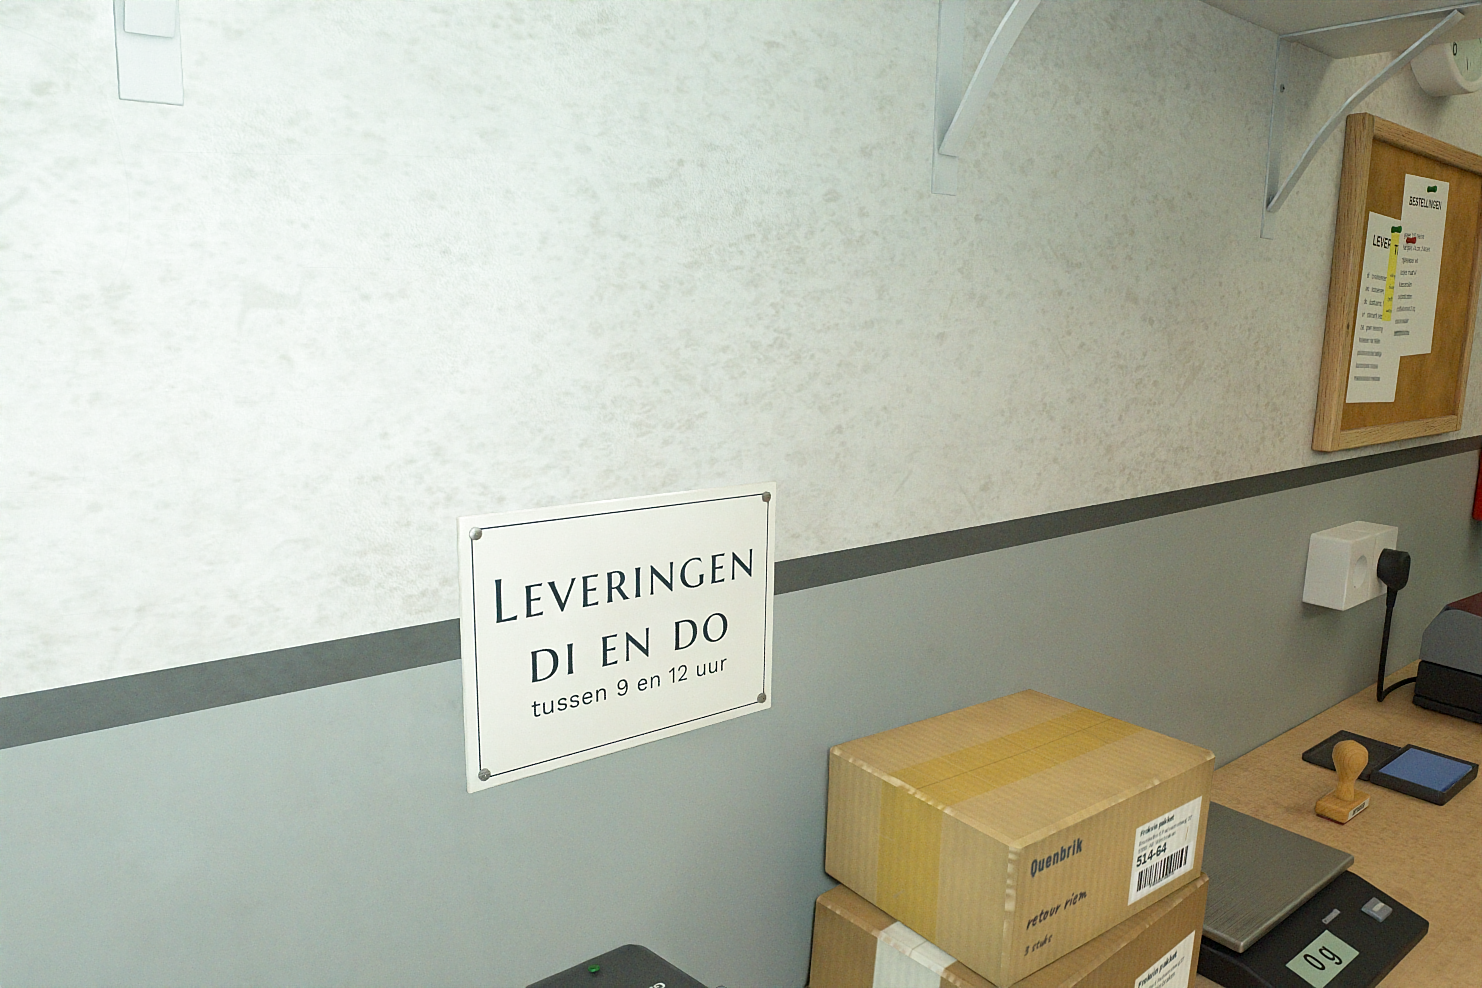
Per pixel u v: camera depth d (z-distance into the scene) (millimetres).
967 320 729
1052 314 790
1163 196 861
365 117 456
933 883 580
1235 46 897
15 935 419
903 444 709
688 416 593
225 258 430
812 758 702
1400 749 1109
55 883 426
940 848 573
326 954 507
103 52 390
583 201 530
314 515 471
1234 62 900
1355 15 867
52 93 382
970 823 555
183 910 461
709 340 593
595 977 461
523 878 573
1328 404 1100
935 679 772
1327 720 1232
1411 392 1250
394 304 478
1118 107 802
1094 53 772
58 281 394
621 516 571
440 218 485
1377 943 754
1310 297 1064
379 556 493
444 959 549
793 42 596
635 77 536
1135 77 810
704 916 664
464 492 515
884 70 643
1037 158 750
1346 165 1058
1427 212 1193
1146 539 930
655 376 574
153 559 431
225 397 439
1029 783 601
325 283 457
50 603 410
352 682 494
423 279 485
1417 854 917
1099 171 799
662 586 596
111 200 401
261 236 438
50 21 378
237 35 419
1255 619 1101
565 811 583
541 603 548
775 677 668
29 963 424
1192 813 635
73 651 418
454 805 539
